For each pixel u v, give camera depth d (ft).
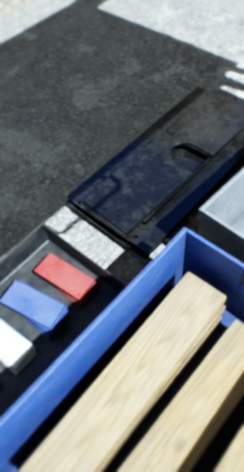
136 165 2.539
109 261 2.364
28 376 2.000
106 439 1.548
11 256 2.279
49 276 2.233
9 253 2.258
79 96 3.313
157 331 1.781
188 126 2.710
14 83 3.498
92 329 1.614
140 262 2.343
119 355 1.733
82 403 1.631
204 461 1.703
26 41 3.889
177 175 2.460
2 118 3.229
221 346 1.833
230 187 2.008
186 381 1.898
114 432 1.560
